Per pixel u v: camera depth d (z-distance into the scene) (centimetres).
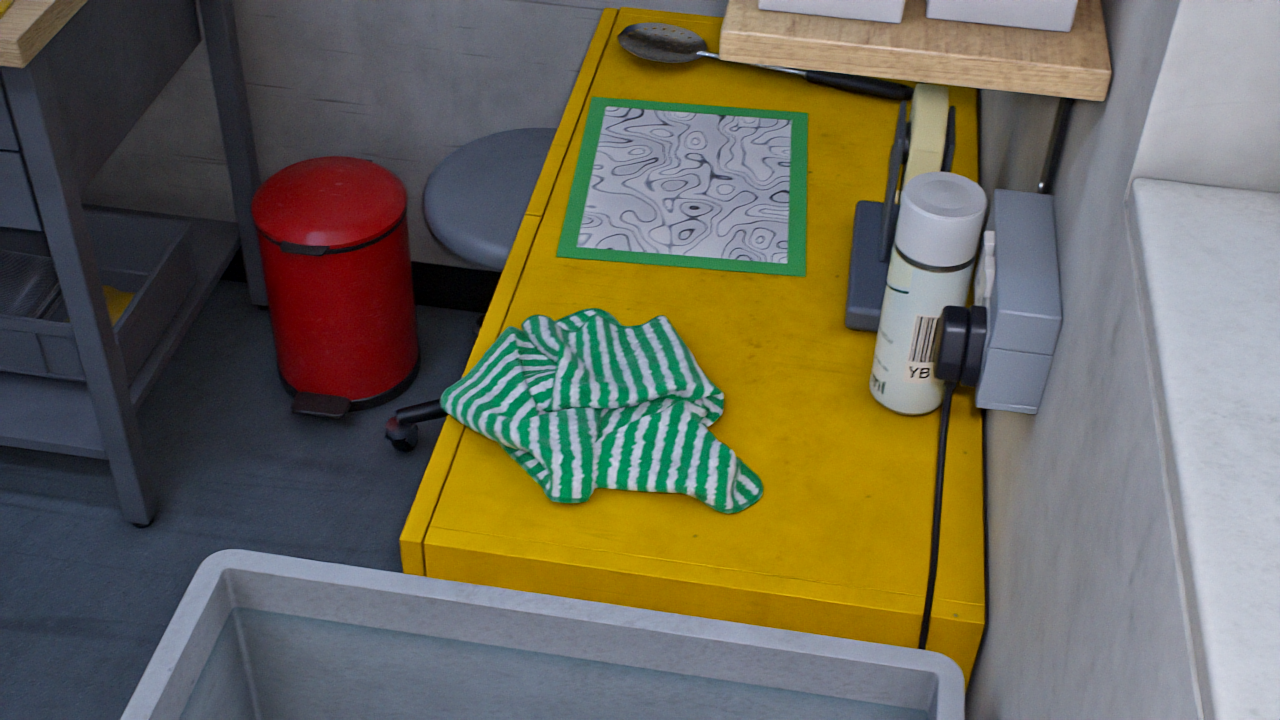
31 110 187.8
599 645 107.7
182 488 244.6
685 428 122.7
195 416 257.6
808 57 93.5
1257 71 77.6
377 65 250.6
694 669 107.7
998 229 105.1
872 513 120.4
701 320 138.3
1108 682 72.5
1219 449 66.0
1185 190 81.5
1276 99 78.4
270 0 245.9
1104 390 82.2
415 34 245.6
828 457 125.1
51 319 248.7
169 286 247.7
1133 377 75.6
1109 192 88.0
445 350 272.8
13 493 242.6
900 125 134.0
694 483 119.3
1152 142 81.2
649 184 154.8
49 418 231.5
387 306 249.8
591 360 131.1
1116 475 76.5
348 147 262.2
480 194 219.1
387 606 108.8
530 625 107.5
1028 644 95.3
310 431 255.6
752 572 115.3
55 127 191.9
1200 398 68.6
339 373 253.8
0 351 236.4
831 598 113.5
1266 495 64.0
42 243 258.2
